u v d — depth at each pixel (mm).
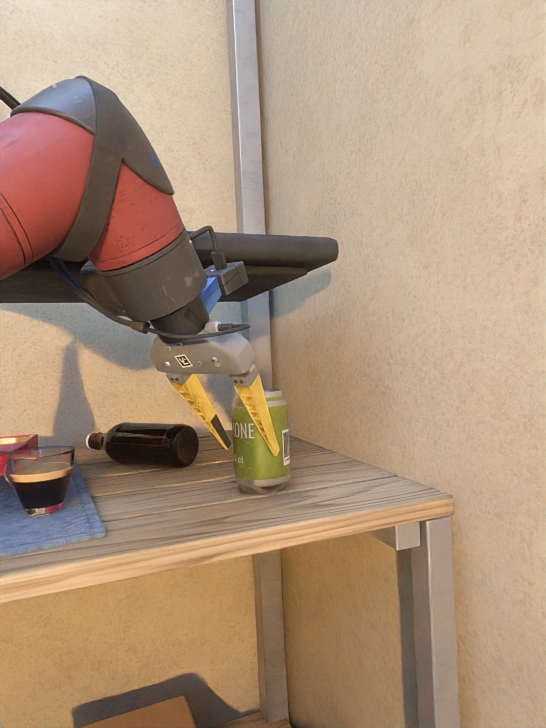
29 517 487
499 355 471
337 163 754
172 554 407
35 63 941
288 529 444
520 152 437
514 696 473
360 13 672
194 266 413
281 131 960
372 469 633
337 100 744
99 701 973
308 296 878
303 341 908
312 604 927
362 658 754
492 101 464
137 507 517
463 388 519
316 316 850
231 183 1078
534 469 439
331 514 466
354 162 706
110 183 340
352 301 731
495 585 490
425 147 558
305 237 595
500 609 485
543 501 432
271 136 1012
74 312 962
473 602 520
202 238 547
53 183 314
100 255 377
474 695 526
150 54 1018
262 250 572
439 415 557
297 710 1030
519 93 435
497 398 476
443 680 504
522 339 445
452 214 522
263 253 574
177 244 393
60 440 952
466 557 527
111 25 991
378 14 632
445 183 530
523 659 461
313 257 598
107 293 425
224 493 555
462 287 513
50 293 682
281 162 967
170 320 427
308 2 821
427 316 569
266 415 499
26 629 928
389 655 681
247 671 1082
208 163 1060
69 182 322
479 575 510
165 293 398
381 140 640
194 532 435
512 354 456
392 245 628
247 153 1012
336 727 854
